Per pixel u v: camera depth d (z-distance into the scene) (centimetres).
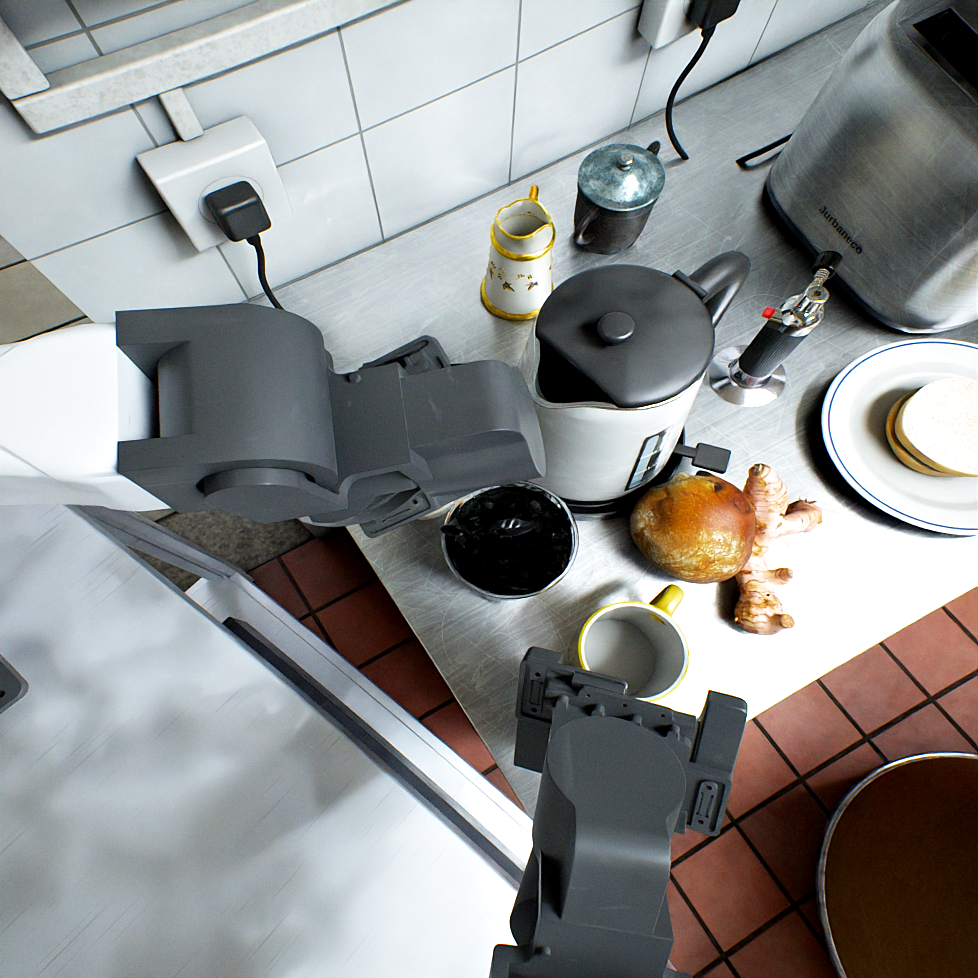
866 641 65.8
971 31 63.1
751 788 145.0
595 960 31.7
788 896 139.8
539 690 45.0
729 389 73.1
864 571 67.8
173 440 25.5
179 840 61.1
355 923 59.4
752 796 144.6
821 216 74.4
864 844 130.9
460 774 130.8
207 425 25.8
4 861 60.7
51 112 48.9
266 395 26.5
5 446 25.3
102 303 67.0
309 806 61.9
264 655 127.1
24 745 63.3
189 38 49.6
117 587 67.6
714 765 44.2
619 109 80.6
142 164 55.4
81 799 62.0
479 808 129.2
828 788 145.4
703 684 64.3
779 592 67.0
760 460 71.2
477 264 78.0
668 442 58.9
